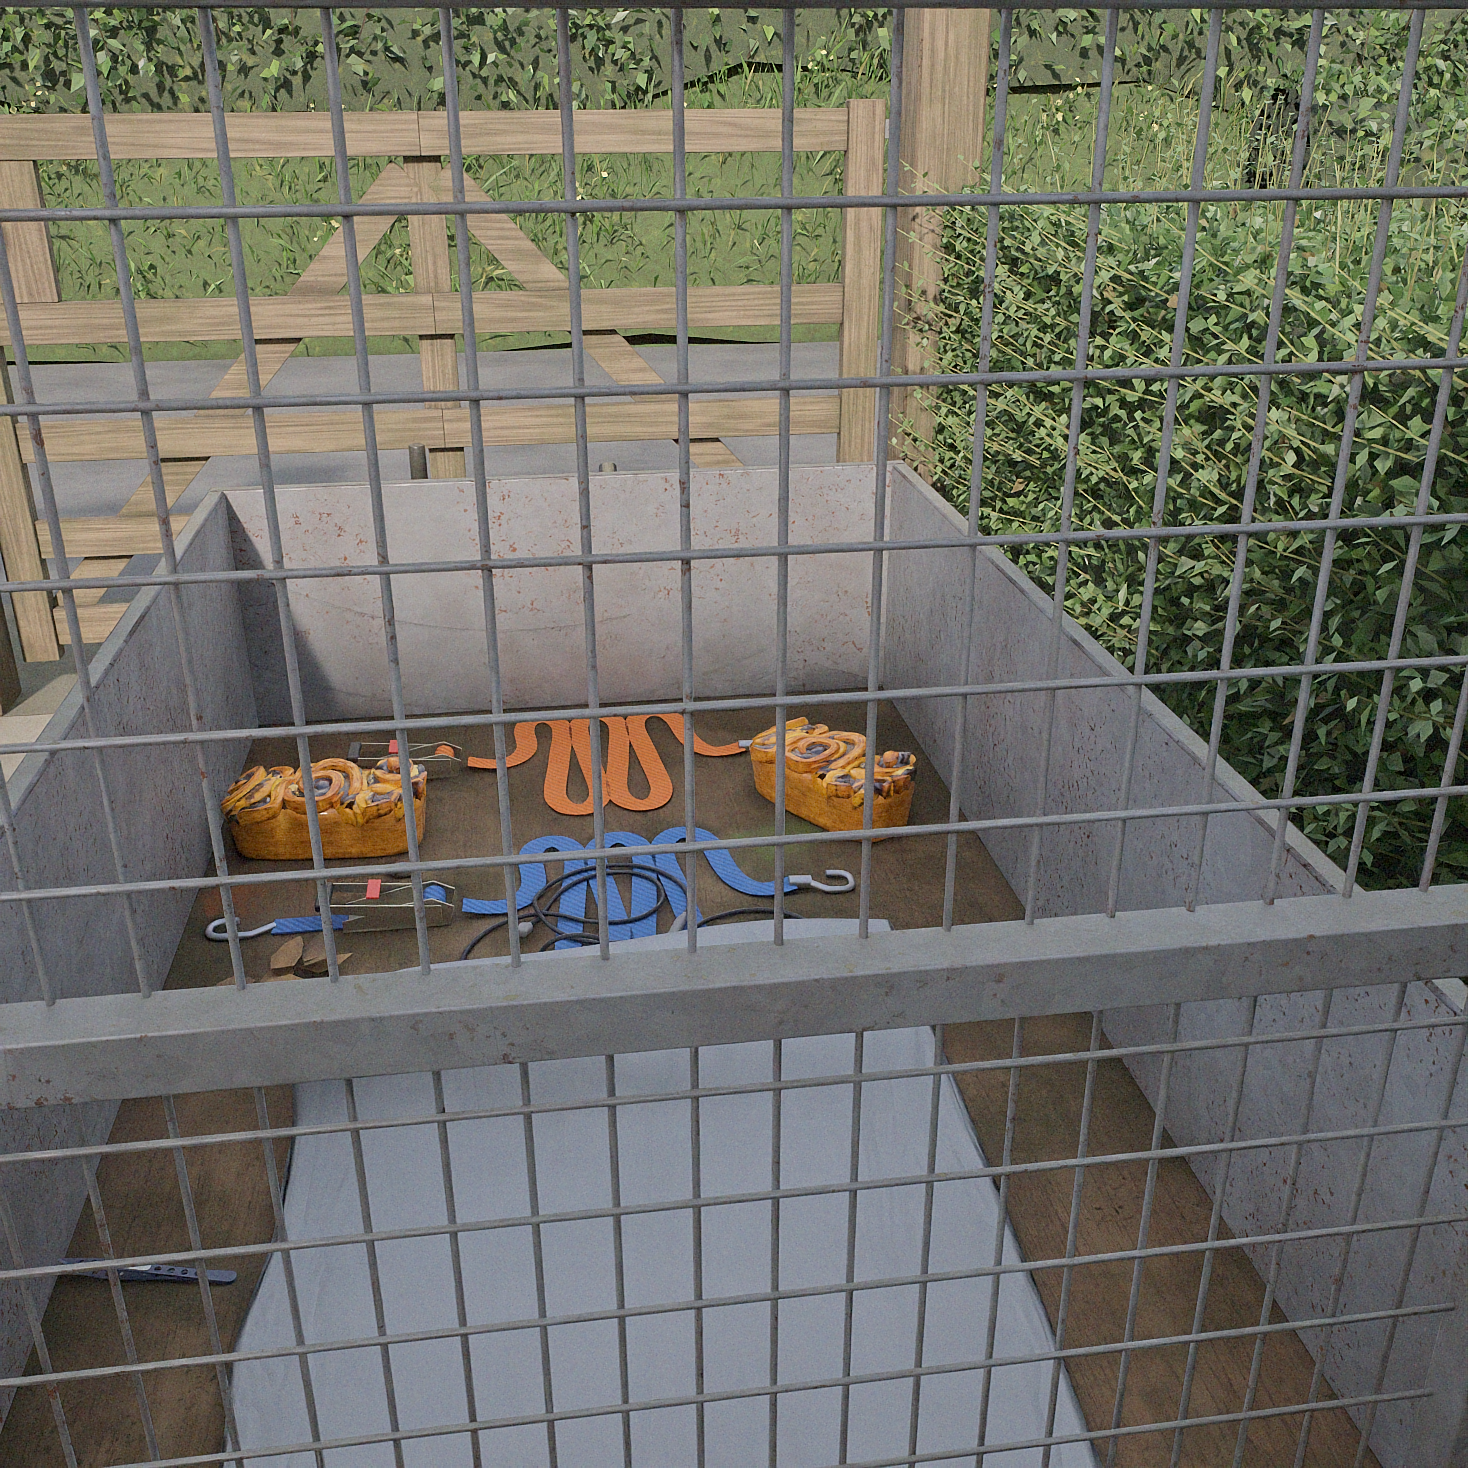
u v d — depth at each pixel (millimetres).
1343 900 639
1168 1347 933
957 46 2637
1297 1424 880
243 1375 901
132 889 552
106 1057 555
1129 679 578
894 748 1768
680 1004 583
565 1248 1006
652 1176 1072
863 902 605
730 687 1911
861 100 2754
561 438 2940
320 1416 871
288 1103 1160
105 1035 553
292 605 1784
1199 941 610
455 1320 943
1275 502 1657
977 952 602
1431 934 624
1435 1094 776
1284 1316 956
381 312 2794
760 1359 916
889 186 493
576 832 1575
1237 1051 998
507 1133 1104
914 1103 1144
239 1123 1138
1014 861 1444
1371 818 1558
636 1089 1124
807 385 512
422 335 2844
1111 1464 768
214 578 509
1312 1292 917
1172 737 1069
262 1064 567
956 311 2821
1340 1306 885
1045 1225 1033
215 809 549
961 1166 1082
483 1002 572
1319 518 1527
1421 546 1452
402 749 548
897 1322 940
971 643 1539
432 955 1355
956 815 595
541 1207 1043
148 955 1264
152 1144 600
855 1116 650
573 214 481
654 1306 676
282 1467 841
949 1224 1024
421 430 2894
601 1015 580
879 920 1304
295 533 1749
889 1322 940
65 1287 984
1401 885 1507
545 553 1803
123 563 2937
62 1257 1002
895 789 1528
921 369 2865
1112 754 1181
